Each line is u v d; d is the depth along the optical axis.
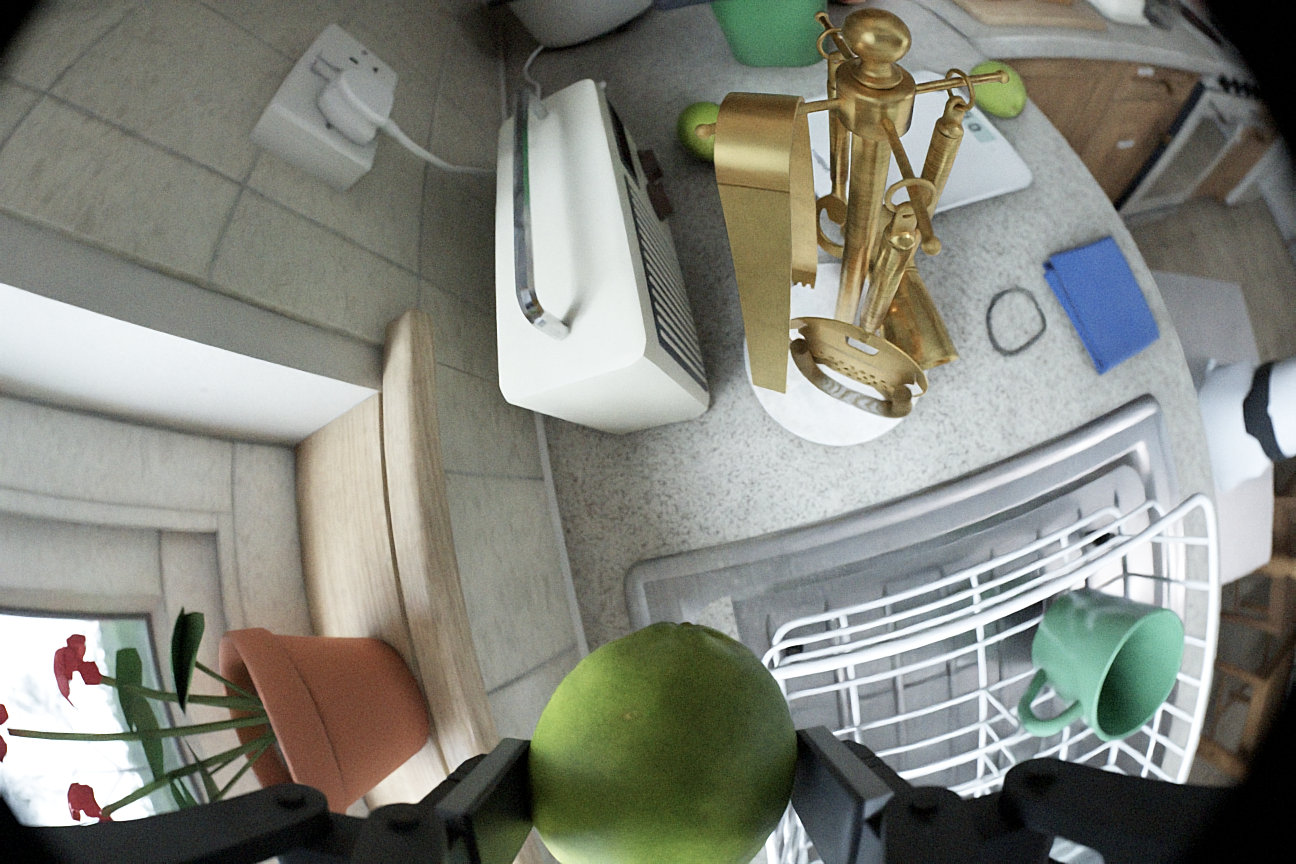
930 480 0.242
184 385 0.149
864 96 0.069
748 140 0.088
